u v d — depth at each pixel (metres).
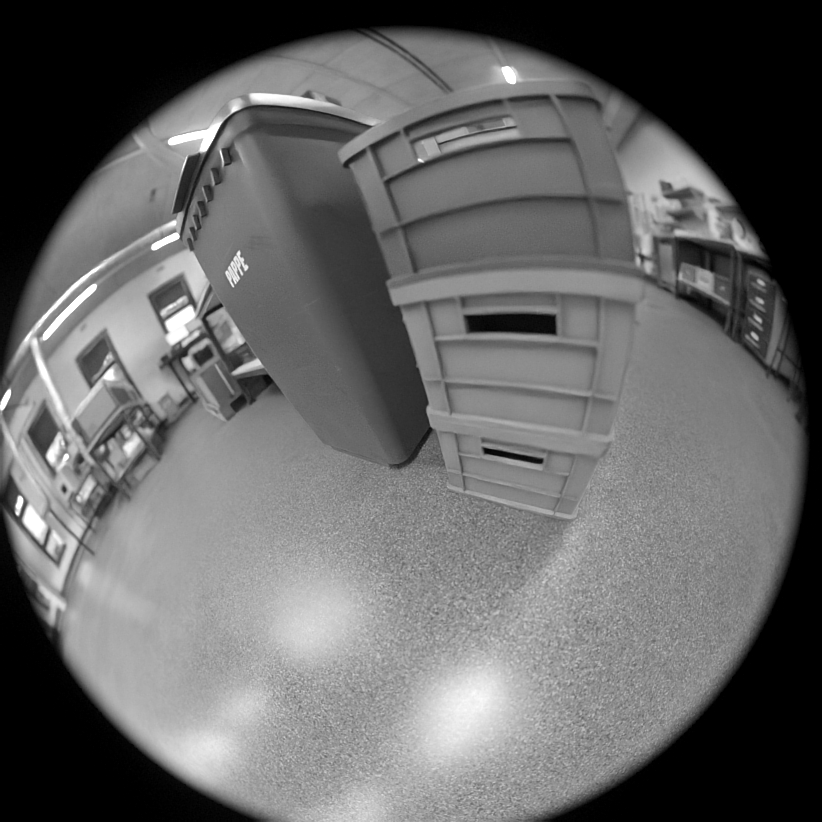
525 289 0.174
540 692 0.163
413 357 0.523
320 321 0.329
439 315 0.254
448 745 0.130
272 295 0.324
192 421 2.303
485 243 0.166
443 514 0.484
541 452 0.309
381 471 0.638
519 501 0.416
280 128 0.090
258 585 0.448
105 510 1.896
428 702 0.206
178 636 0.309
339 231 0.270
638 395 0.507
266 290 0.320
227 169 0.117
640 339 0.727
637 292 0.106
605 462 0.419
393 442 0.538
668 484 0.293
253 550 0.540
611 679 0.116
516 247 0.154
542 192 0.099
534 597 0.295
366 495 0.589
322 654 0.303
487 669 0.229
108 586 0.451
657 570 0.202
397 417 0.518
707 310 0.762
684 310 0.864
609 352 0.166
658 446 0.366
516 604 0.299
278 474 0.775
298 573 0.459
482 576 0.359
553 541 0.354
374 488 0.599
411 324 0.283
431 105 0.055
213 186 0.143
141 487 1.448
